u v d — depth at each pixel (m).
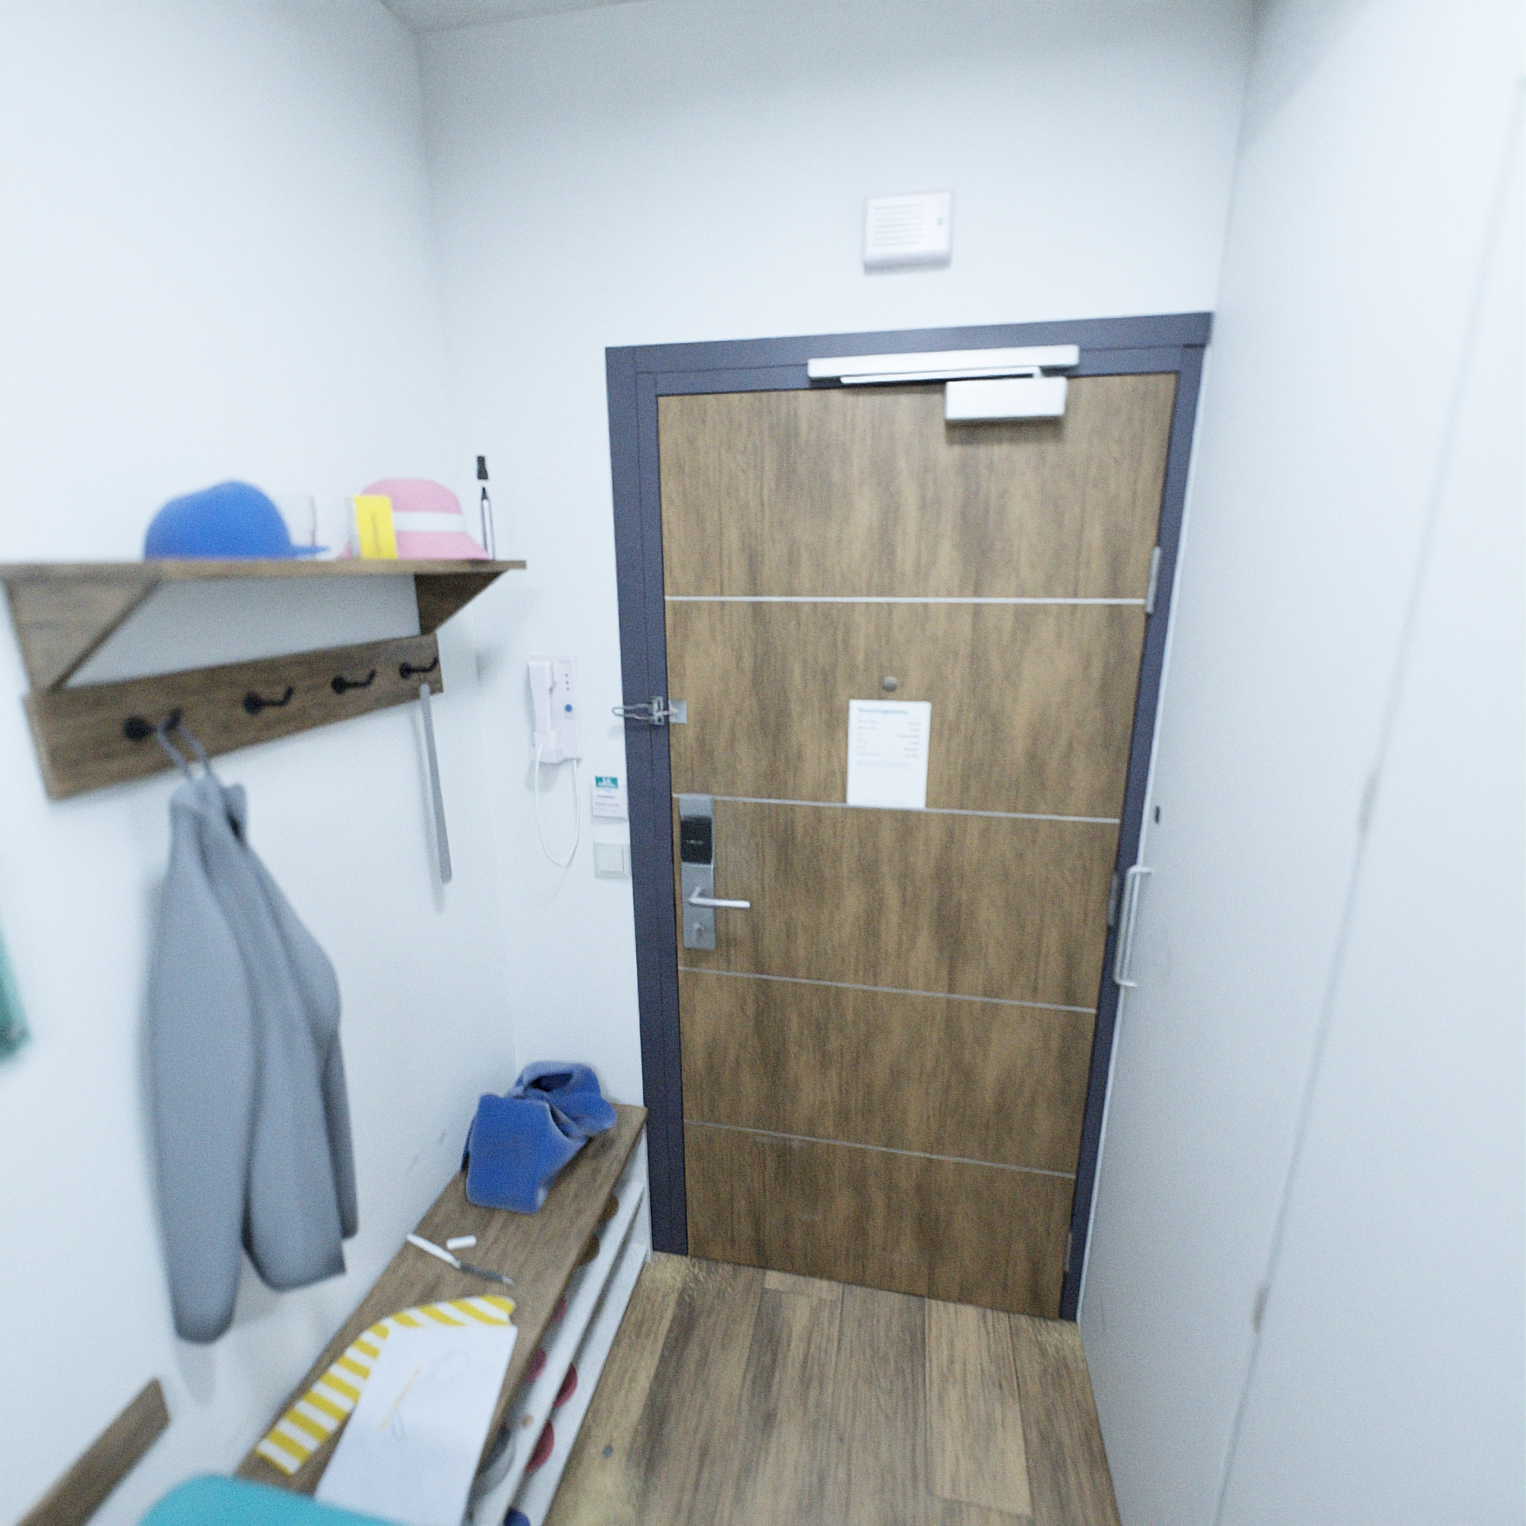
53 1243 0.866
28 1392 0.848
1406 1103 0.683
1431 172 0.709
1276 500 0.985
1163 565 1.345
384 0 1.279
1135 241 1.234
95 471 0.872
